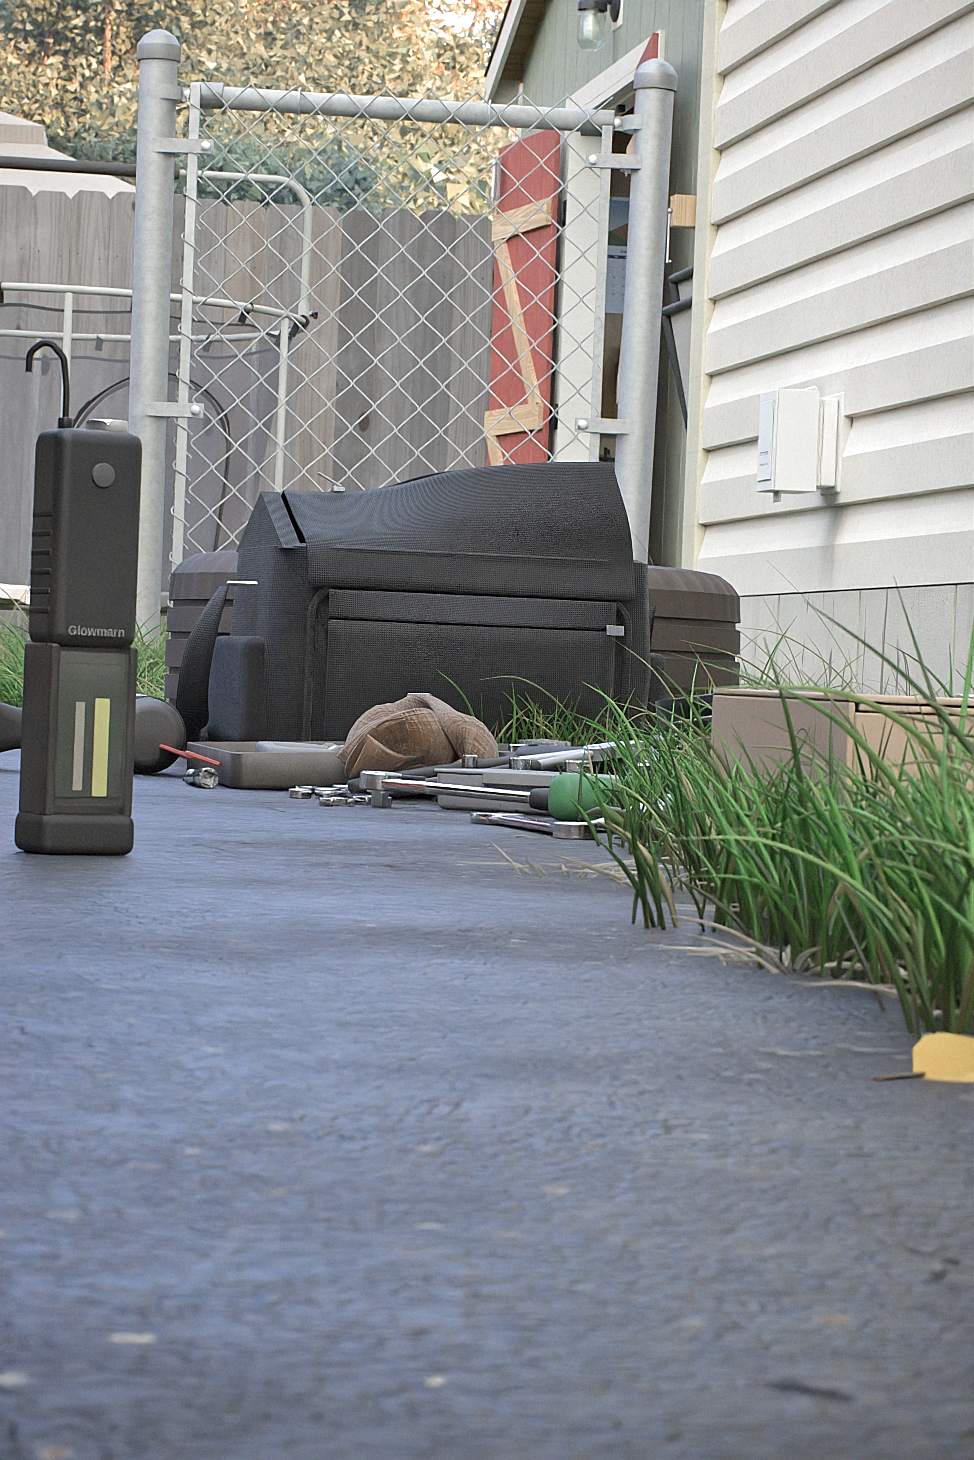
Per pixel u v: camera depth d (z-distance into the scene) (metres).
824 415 4.769
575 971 1.274
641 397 5.706
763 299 5.230
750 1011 1.145
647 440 5.713
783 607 5.037
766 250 5.195
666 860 2.153
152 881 1.697
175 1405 0.503
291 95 5.736
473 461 13.718
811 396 4.758
